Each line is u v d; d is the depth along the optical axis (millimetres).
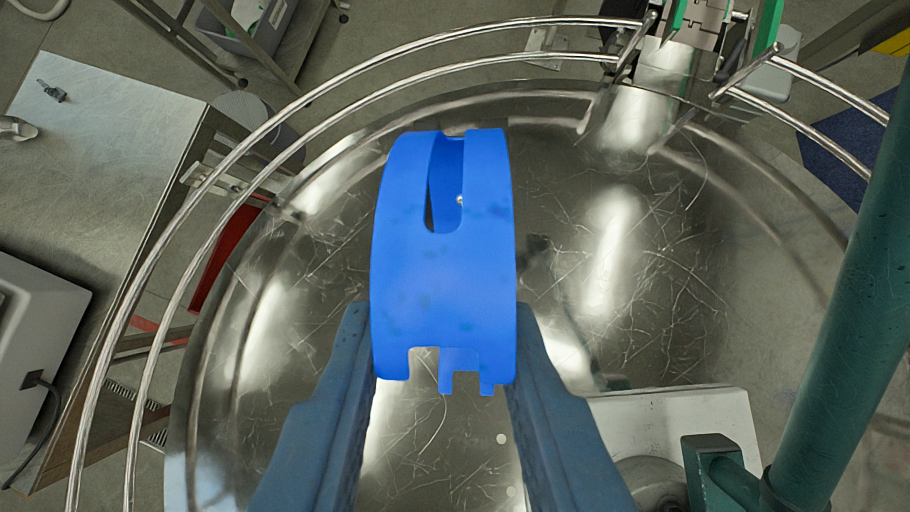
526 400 67
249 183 394
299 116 1383
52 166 456
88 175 450
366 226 411
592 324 375
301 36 1245
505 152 86
